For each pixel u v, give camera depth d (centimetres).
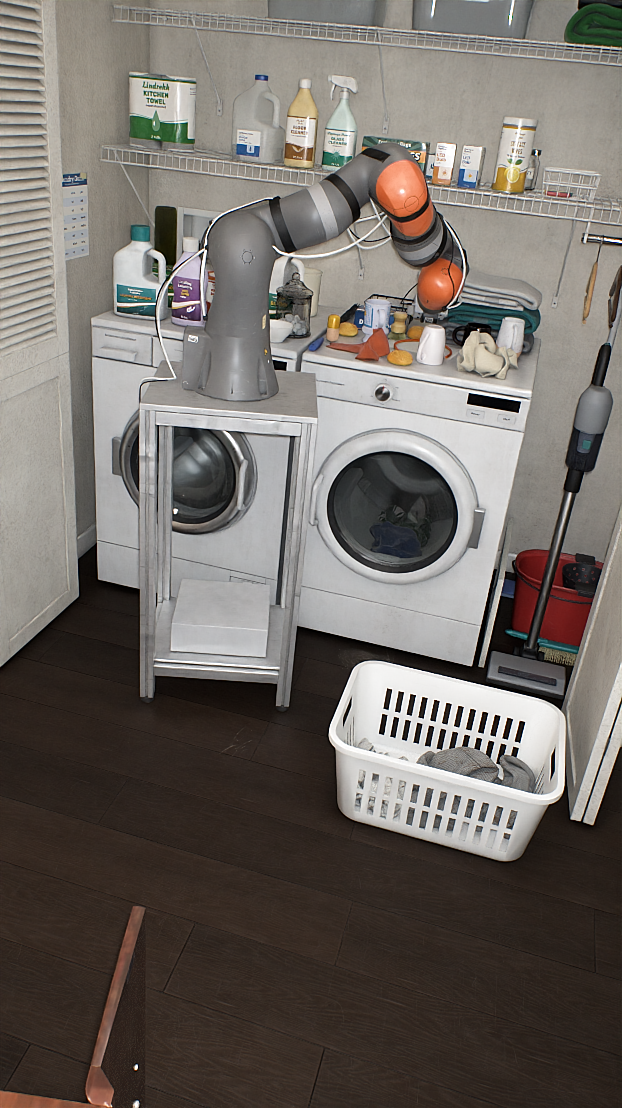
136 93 283.6
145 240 264.5
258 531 286.6
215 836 214.9
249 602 266.7
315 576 288.1
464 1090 164.8
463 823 225.8
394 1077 165.8
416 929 196.0
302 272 275.5
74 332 295.1
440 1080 166.0
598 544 338.4
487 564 268.7
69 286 285.8
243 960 185.1
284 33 290.7
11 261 226.9
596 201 268.7
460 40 277.4
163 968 181.7
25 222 230.8
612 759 217.1
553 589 293.9
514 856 214.2
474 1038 174.2
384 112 289.1
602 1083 168.4
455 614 279.6
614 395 312.2
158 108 284.2
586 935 198.6
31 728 243.8
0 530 249.8
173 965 182.6
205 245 213.0
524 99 279.6
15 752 234.8
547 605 297.8
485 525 263.2
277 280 275.7
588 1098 165.5
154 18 299.9
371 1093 162.7
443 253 231.8
